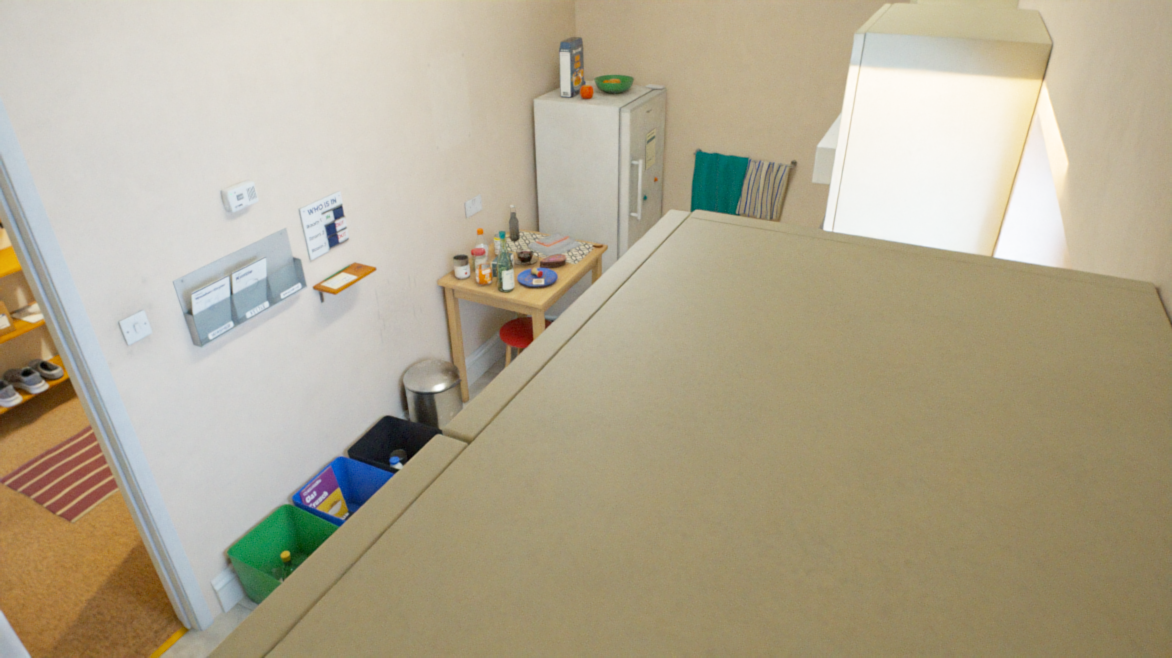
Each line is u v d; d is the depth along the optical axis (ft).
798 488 0.967
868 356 1.243
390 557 0.876
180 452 8.184
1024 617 0.785
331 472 10.394
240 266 8.375
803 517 0.921
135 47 6.757
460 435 1.091
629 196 13.262
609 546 0.886
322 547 0.901
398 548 0.888
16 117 5.990
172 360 7.843
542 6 13.101
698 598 0.817
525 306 11.396
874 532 0.897
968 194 4.467
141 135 6.997
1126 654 0.742
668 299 1.433
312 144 8.971
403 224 10.901
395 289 11.062
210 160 7.739
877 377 1.188
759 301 1.420
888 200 4.699
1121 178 1.922
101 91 6.567
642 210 14.032
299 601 0.830
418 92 10.556
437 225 11.677
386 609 0.810
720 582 0.835
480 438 1.069
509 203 13.554
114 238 6.976
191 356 8.050
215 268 8.074
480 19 11.517
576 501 0.953
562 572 0.852
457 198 12.015
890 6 5.425
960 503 0.937
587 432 1.077
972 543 0.878
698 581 0.837
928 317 1.355
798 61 12.825
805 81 12.927
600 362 1.241
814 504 0.941
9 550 10.168
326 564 0.877
